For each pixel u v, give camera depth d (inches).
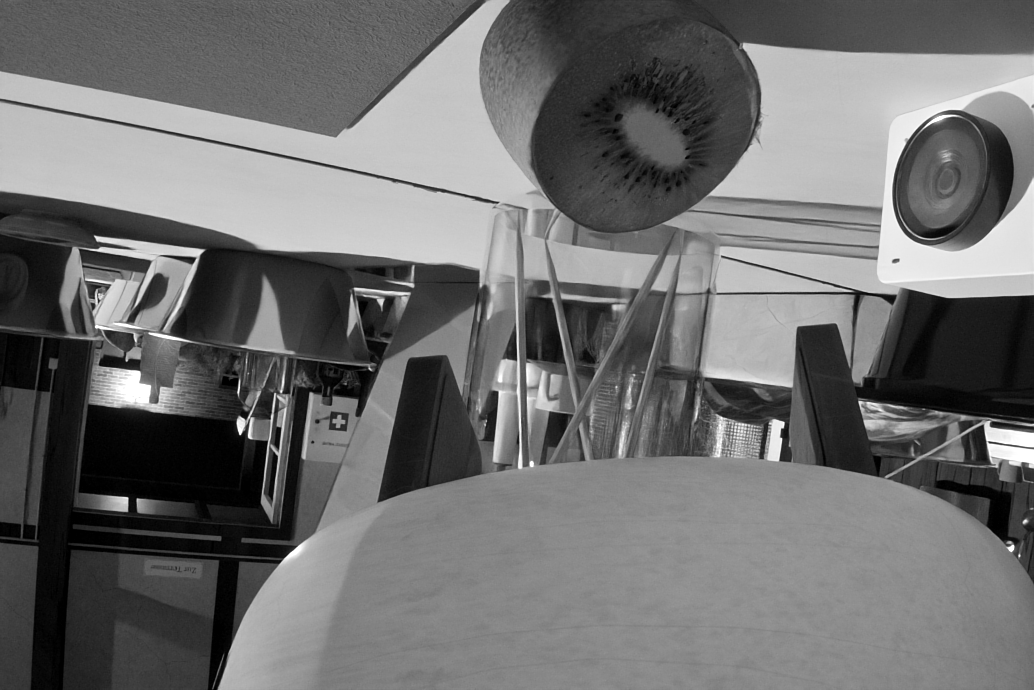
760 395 22.92
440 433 3.44
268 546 222.02
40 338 193.83
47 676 176.19
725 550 2.08
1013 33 5.27
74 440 192.14
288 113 9.91
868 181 9.74
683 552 2.08
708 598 1.97
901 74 6.40
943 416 24.81
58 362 190.01
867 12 5.45
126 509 348.04
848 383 3.14
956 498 117.34
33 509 193.53
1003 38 5.38
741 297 22.61
